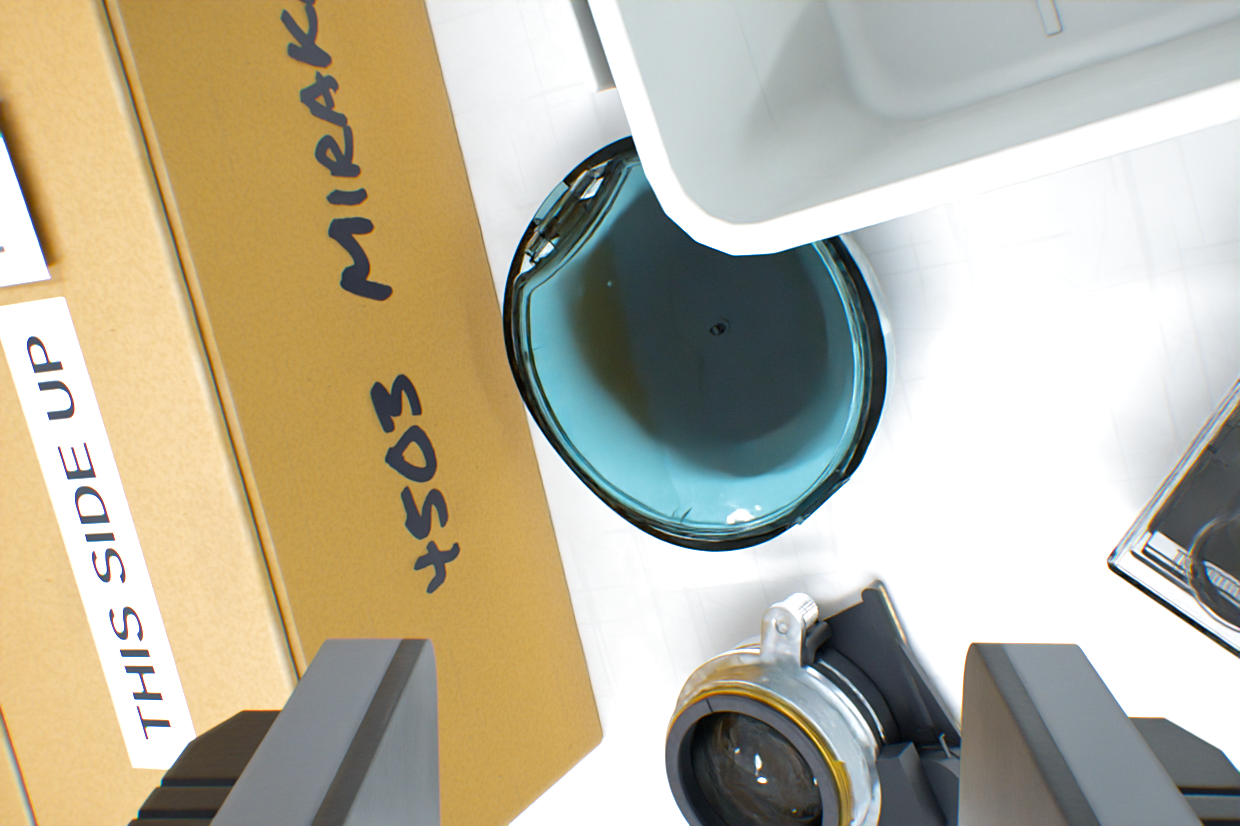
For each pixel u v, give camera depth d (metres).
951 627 0.296
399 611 0.294
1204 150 0.250
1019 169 0.203
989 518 0.286
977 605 0.292
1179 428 0.264
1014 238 0.269
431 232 0.309
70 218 0.265
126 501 0.278
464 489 0.312
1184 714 0.278
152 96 0.256
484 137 0.316
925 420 0.286
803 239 0.221
